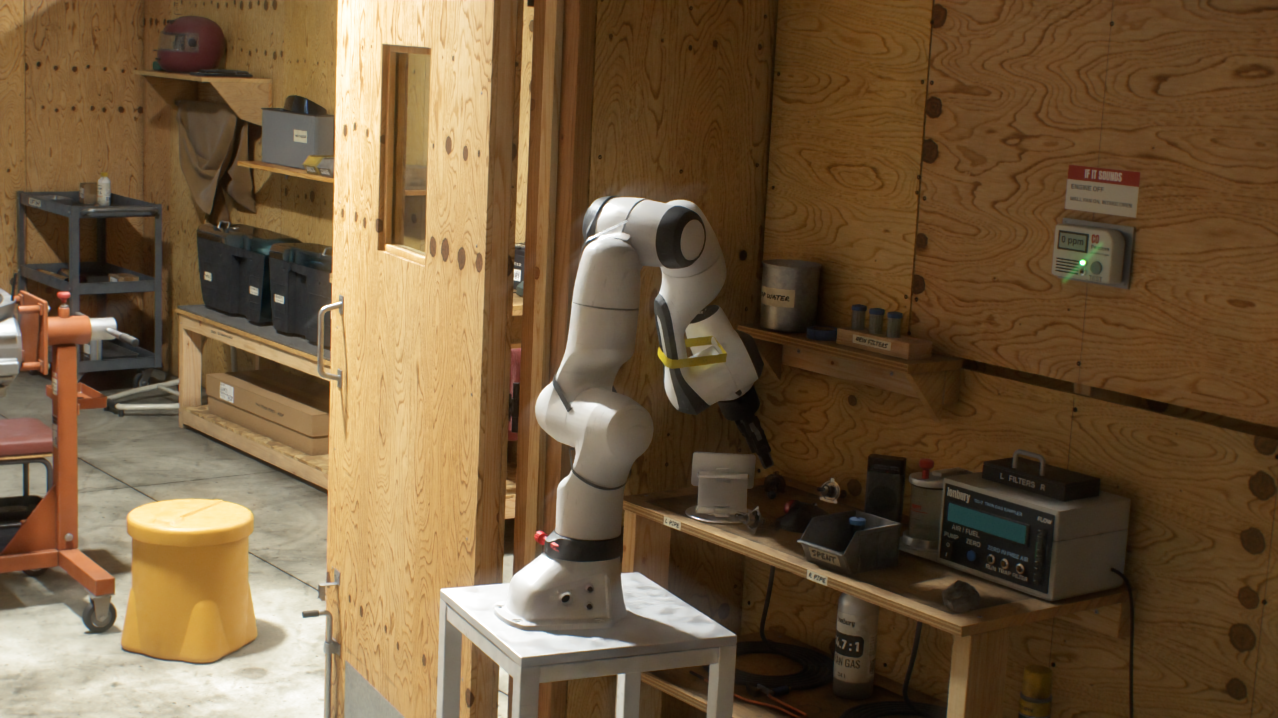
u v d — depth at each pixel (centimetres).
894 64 352.9
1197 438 304.5
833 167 368.1
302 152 802.5
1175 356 306.8
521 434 375.7
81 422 842.5
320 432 755.0
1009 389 335.9
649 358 373.9
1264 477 295.0
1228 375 298.9
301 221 833.6
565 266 359.4
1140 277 311.3
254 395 790.4
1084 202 319.3
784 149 379.1
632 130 361.9
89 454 782.9
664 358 336.8
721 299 382.4
